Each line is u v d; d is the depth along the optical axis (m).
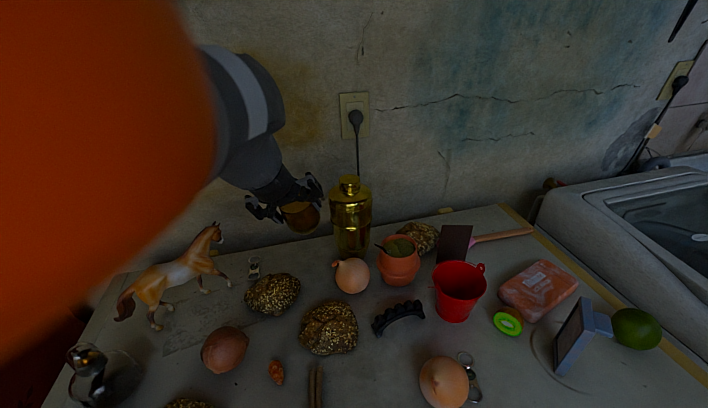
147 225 0.062
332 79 0.741
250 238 0.929
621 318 0.569
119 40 0.050
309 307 0.657
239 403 0.503
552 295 0.644
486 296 0.681
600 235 0.783
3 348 0.055
